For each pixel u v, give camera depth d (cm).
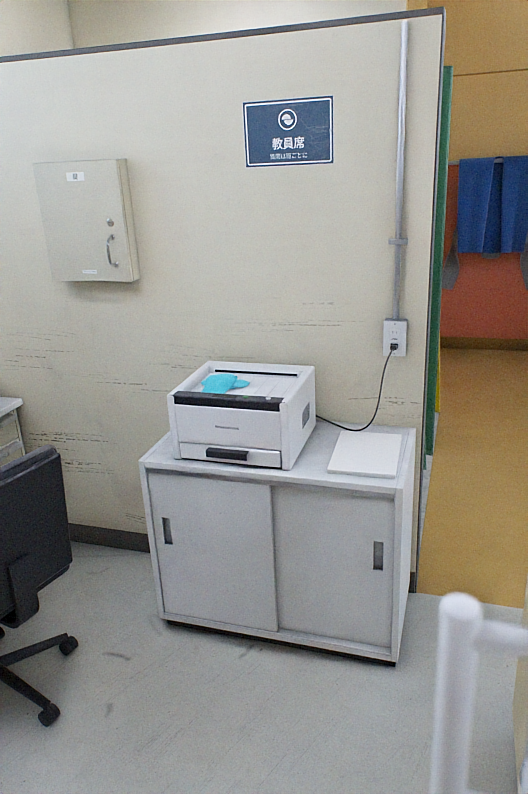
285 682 214.9
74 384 267.1
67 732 201.1
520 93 466.5
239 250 224.0
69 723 204.2
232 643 233.1
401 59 185.6
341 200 207.4
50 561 194.6
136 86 214.0
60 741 198.1
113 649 233.5
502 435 383.5
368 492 192.9
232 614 228.3
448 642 38.5
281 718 201.6
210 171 216.9
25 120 230.5
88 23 403.6
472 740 191.1
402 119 191.0
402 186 198.3
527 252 500.8
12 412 277.6
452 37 466.7
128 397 261.2
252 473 202.8
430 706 203.1
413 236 204.7
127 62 212.1
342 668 219.4
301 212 212.6
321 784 180.4
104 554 289.4
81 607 256.2
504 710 200.4
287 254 219.3
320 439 223.1
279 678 216.7
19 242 249.9
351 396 231.3
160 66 209.3
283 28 194.3
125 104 217.4
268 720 201.2
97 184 223.2
